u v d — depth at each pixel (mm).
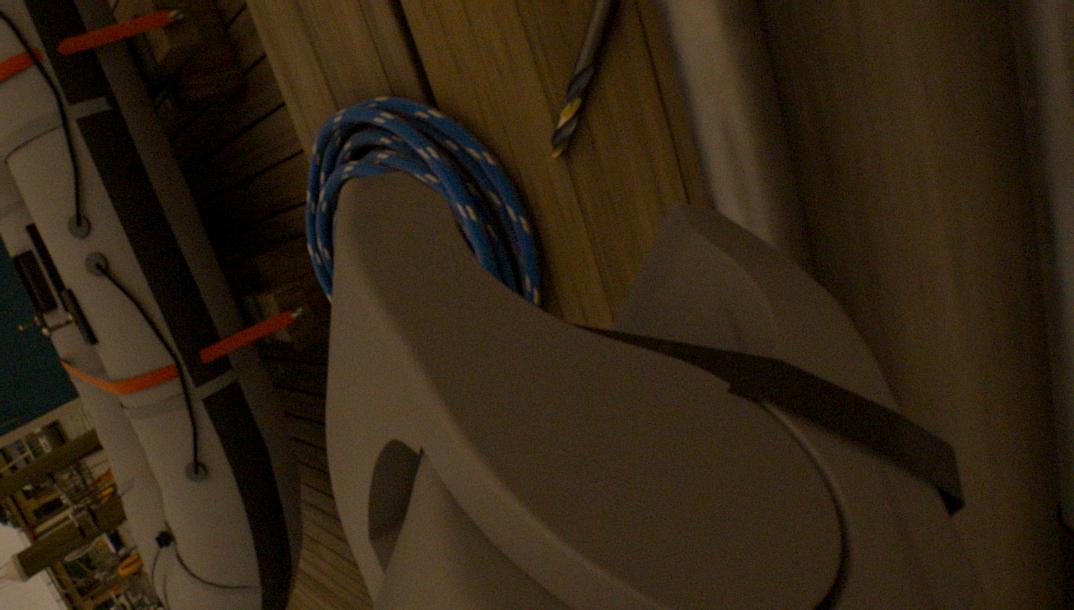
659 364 87
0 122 1348
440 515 79
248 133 1845
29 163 1348
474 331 90
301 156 1667
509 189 321
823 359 89
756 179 206
